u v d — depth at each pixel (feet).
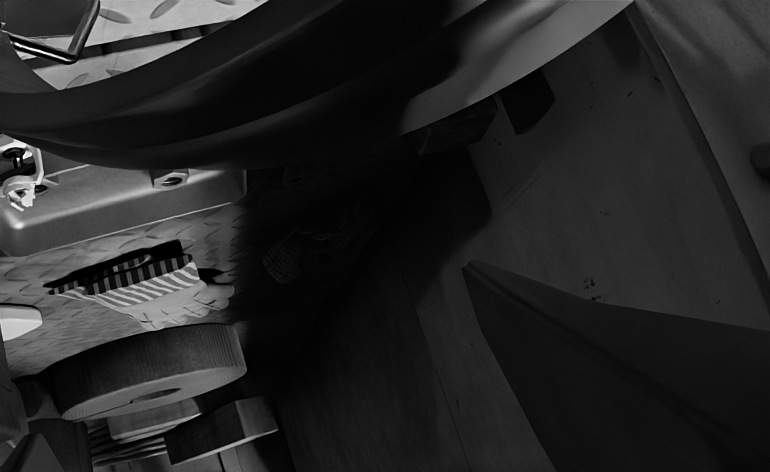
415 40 0.194
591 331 0.233
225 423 5.001
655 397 0.188
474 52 0.198
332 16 0.170
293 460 8.393
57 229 1.752
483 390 2.438
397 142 2.095
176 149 0.244
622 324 0.230
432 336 2.802
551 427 0.290
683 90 1.271
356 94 0.208
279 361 5.440
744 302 1.189
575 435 0.265
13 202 1.254
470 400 2.574
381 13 0.175
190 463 8.224
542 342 0.262
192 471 8.195
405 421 3.443
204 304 2.753
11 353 2.965
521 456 2.255
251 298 3.388
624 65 1.357
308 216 2.489
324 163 2.073
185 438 5.540
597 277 1.633
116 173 1.666
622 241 1.508
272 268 2.374
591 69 1.464
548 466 2.084
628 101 1.375
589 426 0.247
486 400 2.432
